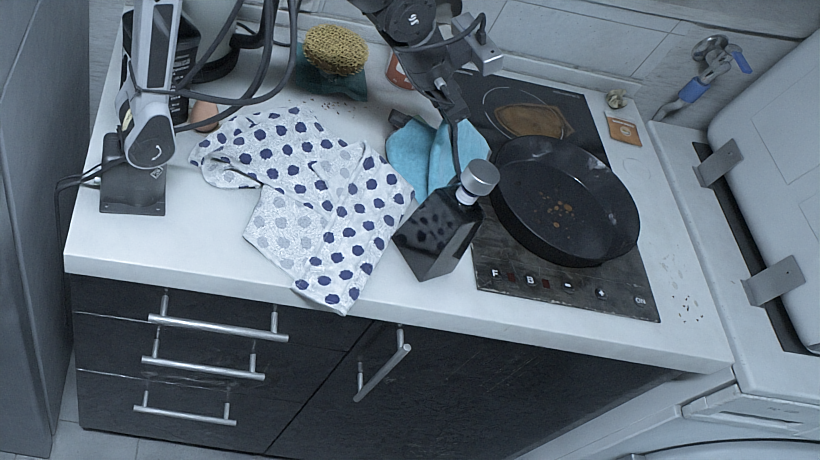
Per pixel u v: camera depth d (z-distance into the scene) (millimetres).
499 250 832
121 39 1023
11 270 808
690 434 940
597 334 779
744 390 782
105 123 927
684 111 1035
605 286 810
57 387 1484
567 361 876
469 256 832
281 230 828
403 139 859
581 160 882
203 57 626
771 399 789
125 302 940
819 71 781
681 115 1044
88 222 839
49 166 953
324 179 828
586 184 890
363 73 976
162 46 624
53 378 1387
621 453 1055
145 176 793
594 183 880
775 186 825
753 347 798
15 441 1438
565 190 886
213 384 1153
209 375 1121
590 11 910
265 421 1277
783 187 813
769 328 815
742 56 863
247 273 807
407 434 1227
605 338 776
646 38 927
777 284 803
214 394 1193
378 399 1101
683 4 867
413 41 642
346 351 980
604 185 868
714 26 891
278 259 813
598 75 999
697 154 982
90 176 811
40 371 1213
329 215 828
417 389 1041
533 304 798
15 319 898
